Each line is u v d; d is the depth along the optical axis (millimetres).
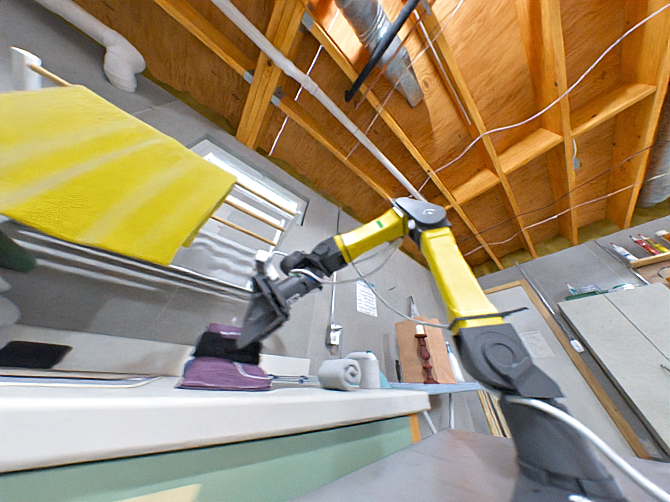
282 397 206
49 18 738
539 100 1116
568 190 1460
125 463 125
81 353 413
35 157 259
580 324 1541
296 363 747
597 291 1564
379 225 404
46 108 298
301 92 1167
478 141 1274
